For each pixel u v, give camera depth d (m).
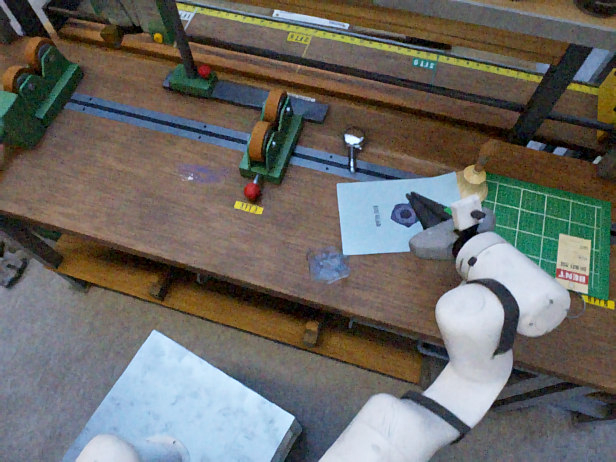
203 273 0.924
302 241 0.920
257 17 1.250
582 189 0.955
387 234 0.919
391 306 0.858
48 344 1.709
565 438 1.528
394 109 1.128
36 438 1.569
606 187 0.955
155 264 1.599
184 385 0.988
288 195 0.966
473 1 0.612
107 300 1.777
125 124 1.058
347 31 1.246
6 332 1.732
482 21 0.628
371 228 0.926
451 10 0.628
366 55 1.182
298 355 1.670
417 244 0.661
